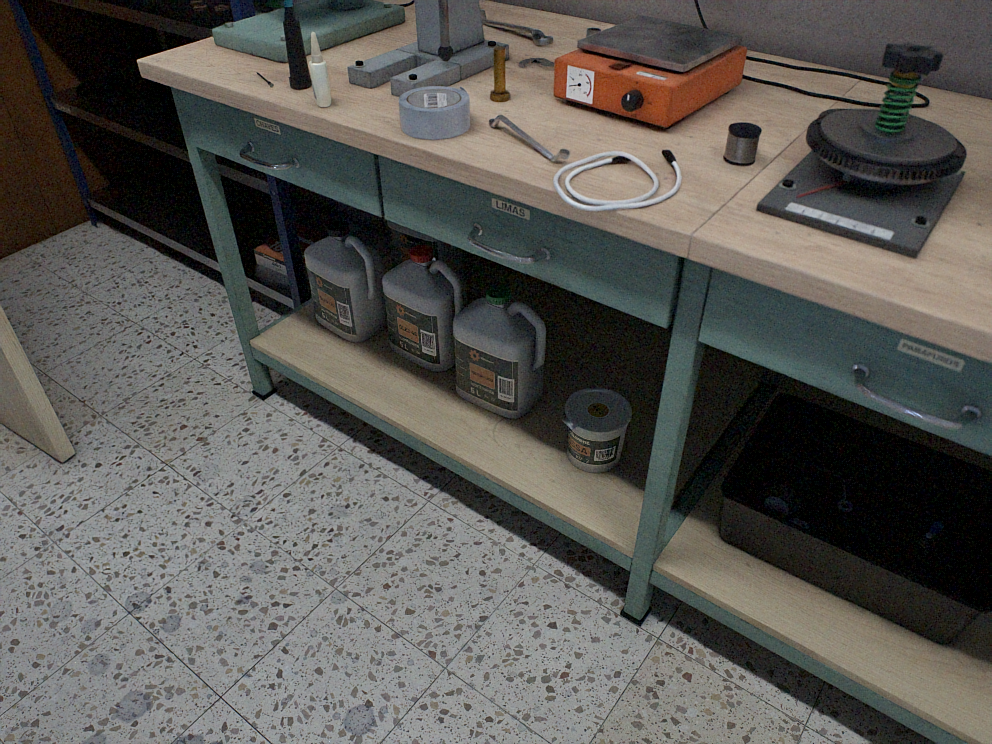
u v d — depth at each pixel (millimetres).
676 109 1165
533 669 1455
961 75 1309
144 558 1659
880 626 1295
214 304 2415
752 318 982
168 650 1489
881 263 883
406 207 1280
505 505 1770
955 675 1223
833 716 1376
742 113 1244
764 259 894
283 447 1921
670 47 1217
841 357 933
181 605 1568
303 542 1692
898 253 899
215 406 2042
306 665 1464
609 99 1207
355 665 1464
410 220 1291
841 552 1266
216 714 1389
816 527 1458
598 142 1155
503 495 1586
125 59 2733
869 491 1526
